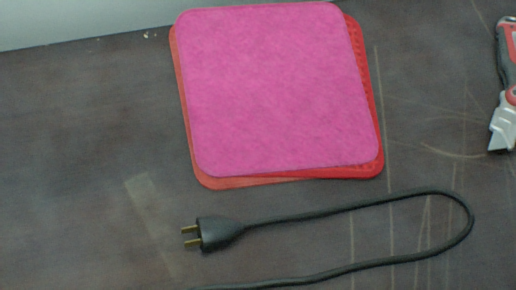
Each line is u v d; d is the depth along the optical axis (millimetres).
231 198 1055
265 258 1022
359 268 1025
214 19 1174
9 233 1001
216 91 1118
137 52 1143
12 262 984
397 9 1229
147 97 1112
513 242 1069
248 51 1154
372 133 1114
